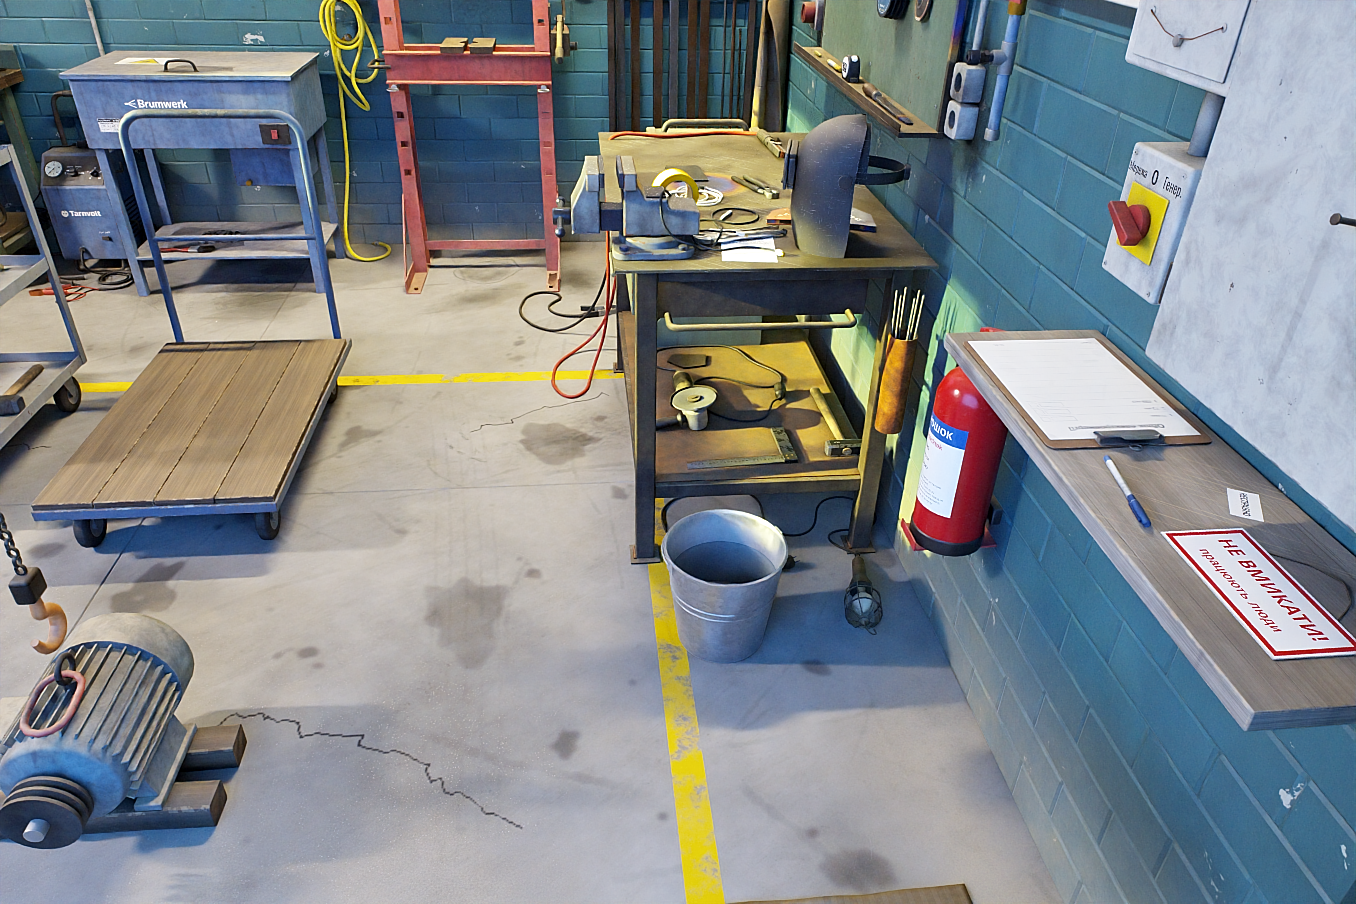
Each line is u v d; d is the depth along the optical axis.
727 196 2.535
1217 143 0.985
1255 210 0.932
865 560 2.564
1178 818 1.367
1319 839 1.100
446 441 3.033
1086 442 1.217
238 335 3.661
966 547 1.894
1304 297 0.873
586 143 4.416
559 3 4.089
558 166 4.459
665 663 2.212
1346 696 0.851
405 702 2.090
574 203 2.071
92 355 3.485
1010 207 1.834
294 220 4.464
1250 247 0.941
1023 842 1.827
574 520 2.686
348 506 2.715
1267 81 0.910
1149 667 1.427
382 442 3.018
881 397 2.235
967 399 1.733
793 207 2.146
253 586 2.408
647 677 2.173
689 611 2.145
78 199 3.993
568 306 3.983
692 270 2.070
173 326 3.137
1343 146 0.823
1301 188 0.872
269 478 2.478
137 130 3.594
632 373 2.945
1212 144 0.992
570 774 1.936
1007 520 1.895
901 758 1.993
